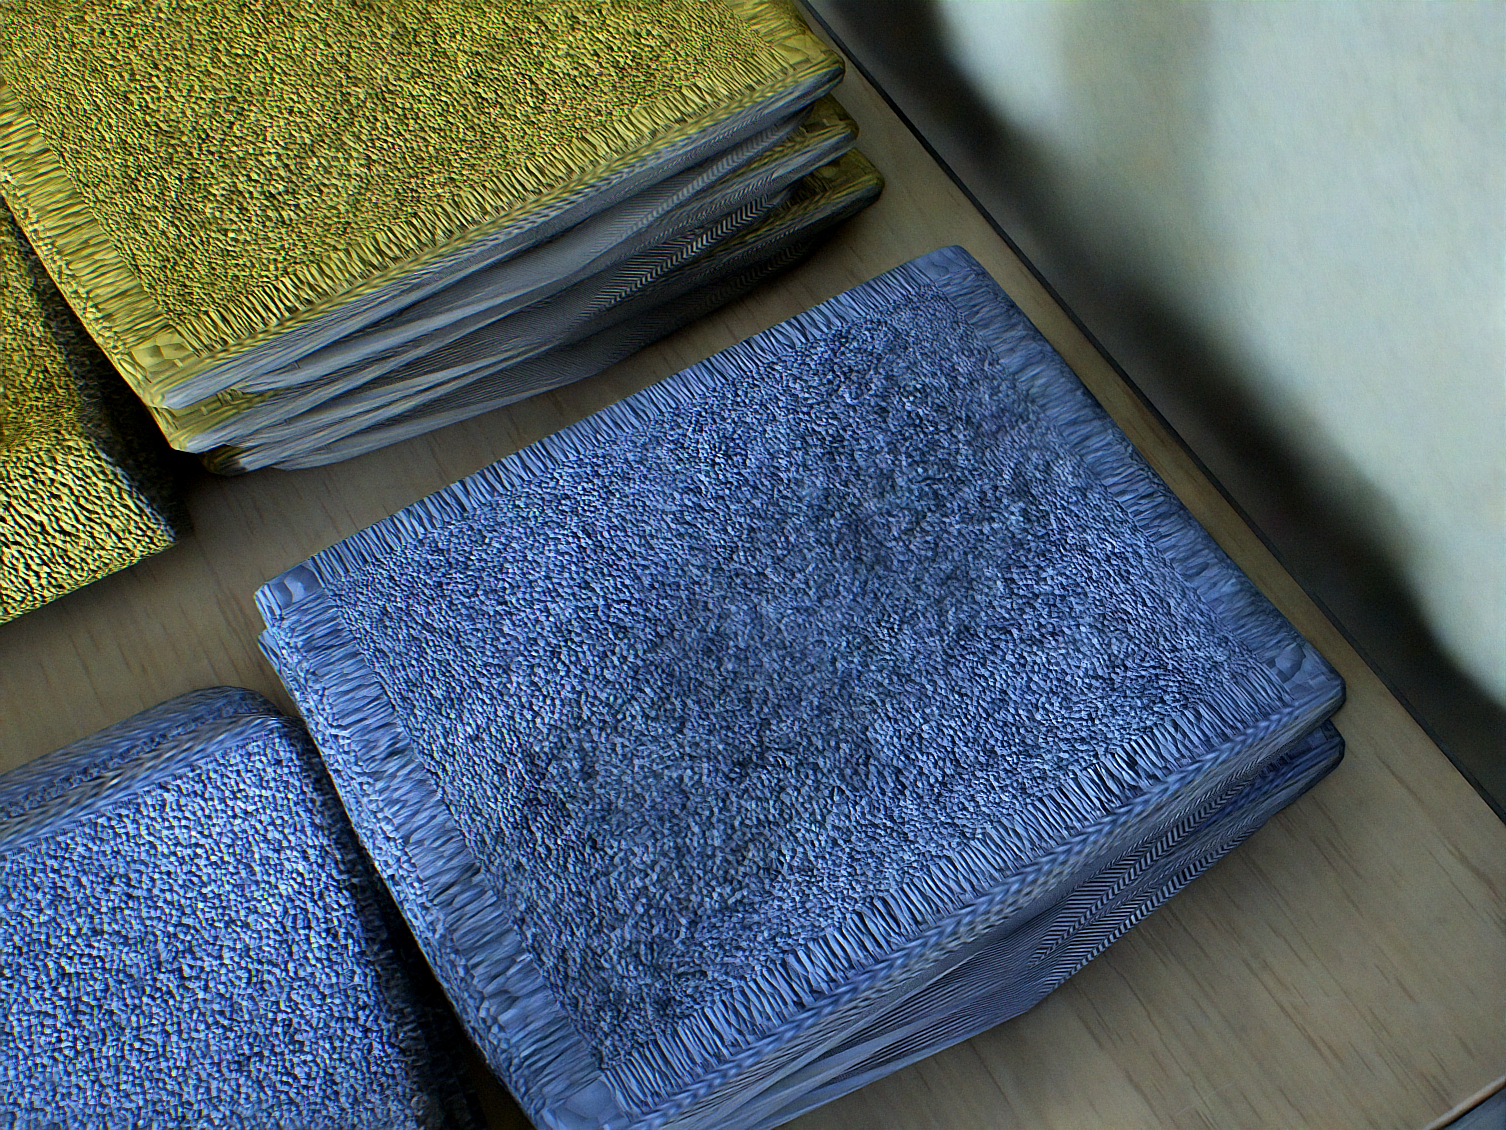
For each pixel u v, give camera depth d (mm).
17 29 472
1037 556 396
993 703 376
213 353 415
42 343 462
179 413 430
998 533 400
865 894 354
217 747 396
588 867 358
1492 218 324
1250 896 390
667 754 371
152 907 384
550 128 447
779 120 461
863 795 365
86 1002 375
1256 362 437
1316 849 395
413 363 446
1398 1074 369
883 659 383
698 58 458
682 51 460
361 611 392
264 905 382
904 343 429
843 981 345
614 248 451
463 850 360
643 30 464
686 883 356
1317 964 381
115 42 468
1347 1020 375
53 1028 373
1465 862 392
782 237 474
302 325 419
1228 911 388
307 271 426
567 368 466
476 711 377
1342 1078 369
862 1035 351
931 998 355
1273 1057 372
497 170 440
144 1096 364
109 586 445
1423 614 426
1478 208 326
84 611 441
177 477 460
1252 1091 368
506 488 408
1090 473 408
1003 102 496
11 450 427
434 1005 384
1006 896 353
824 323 433
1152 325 482
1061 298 481
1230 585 393
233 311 420
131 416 456
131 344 417
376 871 400
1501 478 365
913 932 349
